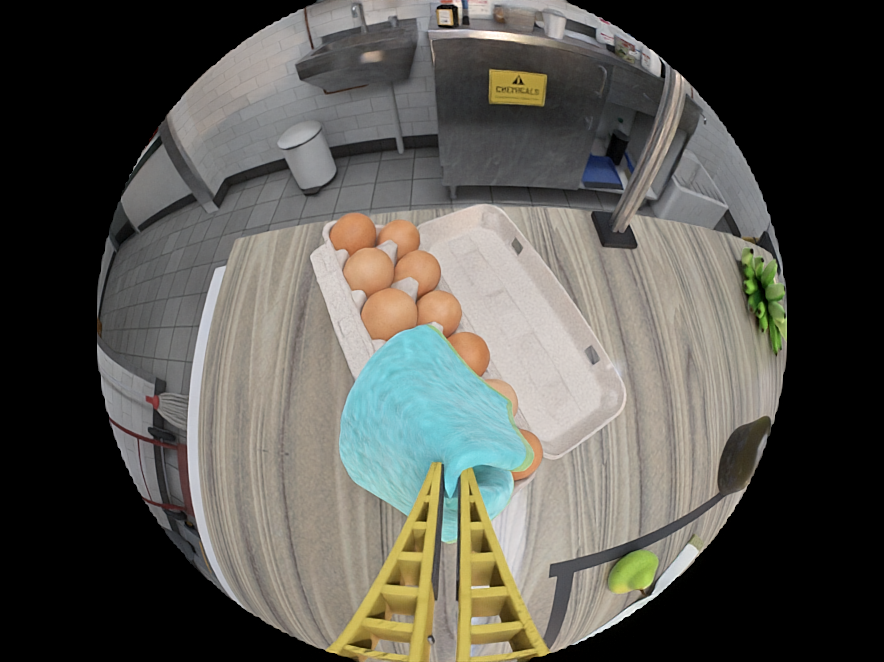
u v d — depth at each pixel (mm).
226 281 397
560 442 280
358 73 902
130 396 821
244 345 355
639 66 594
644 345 328
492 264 372
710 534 193
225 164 1511
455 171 1232
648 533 237
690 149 1282
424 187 1509
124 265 1647
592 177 1299
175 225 1659
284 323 363
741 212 1174
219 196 1606
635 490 263
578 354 326
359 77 946
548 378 313
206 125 1132
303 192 1573
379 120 1442
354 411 193
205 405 325
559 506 268
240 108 1133
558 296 337
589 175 1305
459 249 378
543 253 382
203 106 963
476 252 367
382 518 274
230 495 278
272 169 1665
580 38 667
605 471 278
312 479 291
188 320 1306
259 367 343
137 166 940
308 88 1157
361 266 250
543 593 225
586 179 1292
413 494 155
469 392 204
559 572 235
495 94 862
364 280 252
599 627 168
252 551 248
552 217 405
